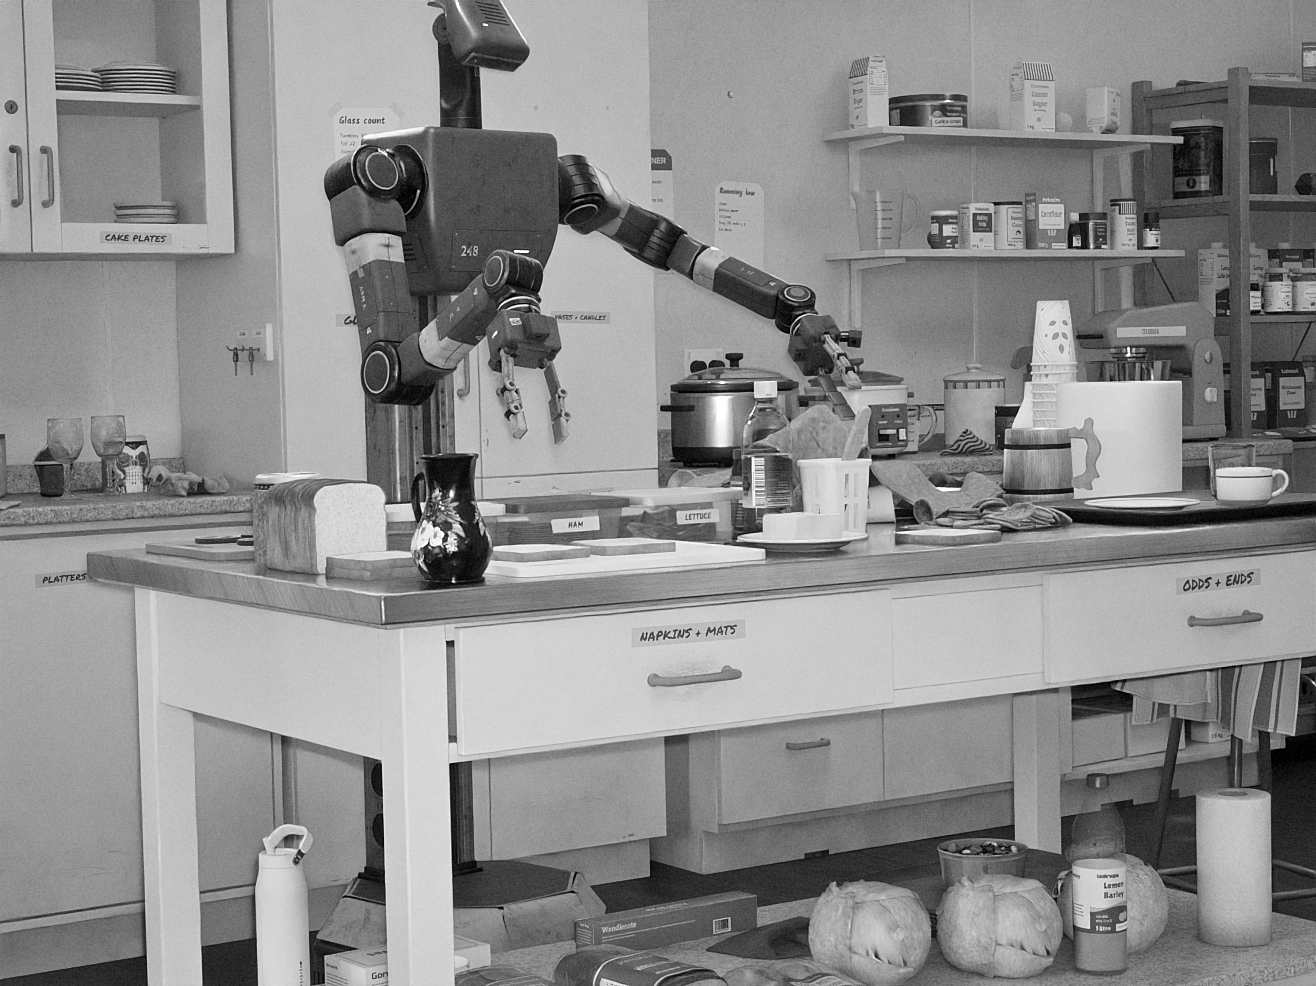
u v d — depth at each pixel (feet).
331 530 10.305
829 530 10.961
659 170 20.074
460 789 14.559
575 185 14.289
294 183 16.467
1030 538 11.315
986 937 12.037
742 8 20.472
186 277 17.684
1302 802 20.853
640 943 12.867
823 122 20.967
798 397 19.035
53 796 15.846
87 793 15.968
